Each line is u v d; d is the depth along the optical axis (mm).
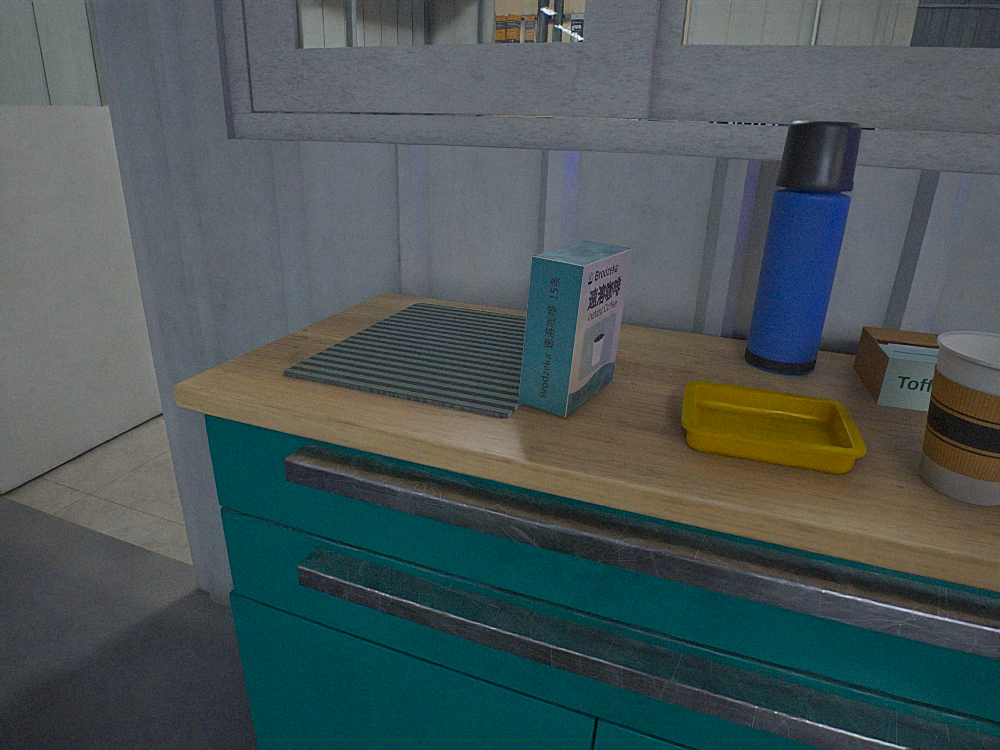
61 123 1838
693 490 461
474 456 510
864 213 721
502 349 728
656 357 728
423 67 872
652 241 821
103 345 2094
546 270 533
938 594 412
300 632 695
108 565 1567
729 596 482
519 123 847
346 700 708
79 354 2013
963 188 668
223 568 1404
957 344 475
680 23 768
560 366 553
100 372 2097
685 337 802
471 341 752
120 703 1192
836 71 726
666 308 844
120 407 2194
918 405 605
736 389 581
